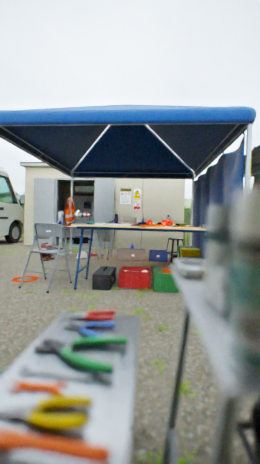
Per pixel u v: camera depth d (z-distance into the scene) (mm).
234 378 223
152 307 2186
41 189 6807
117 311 2065
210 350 272
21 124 2466
